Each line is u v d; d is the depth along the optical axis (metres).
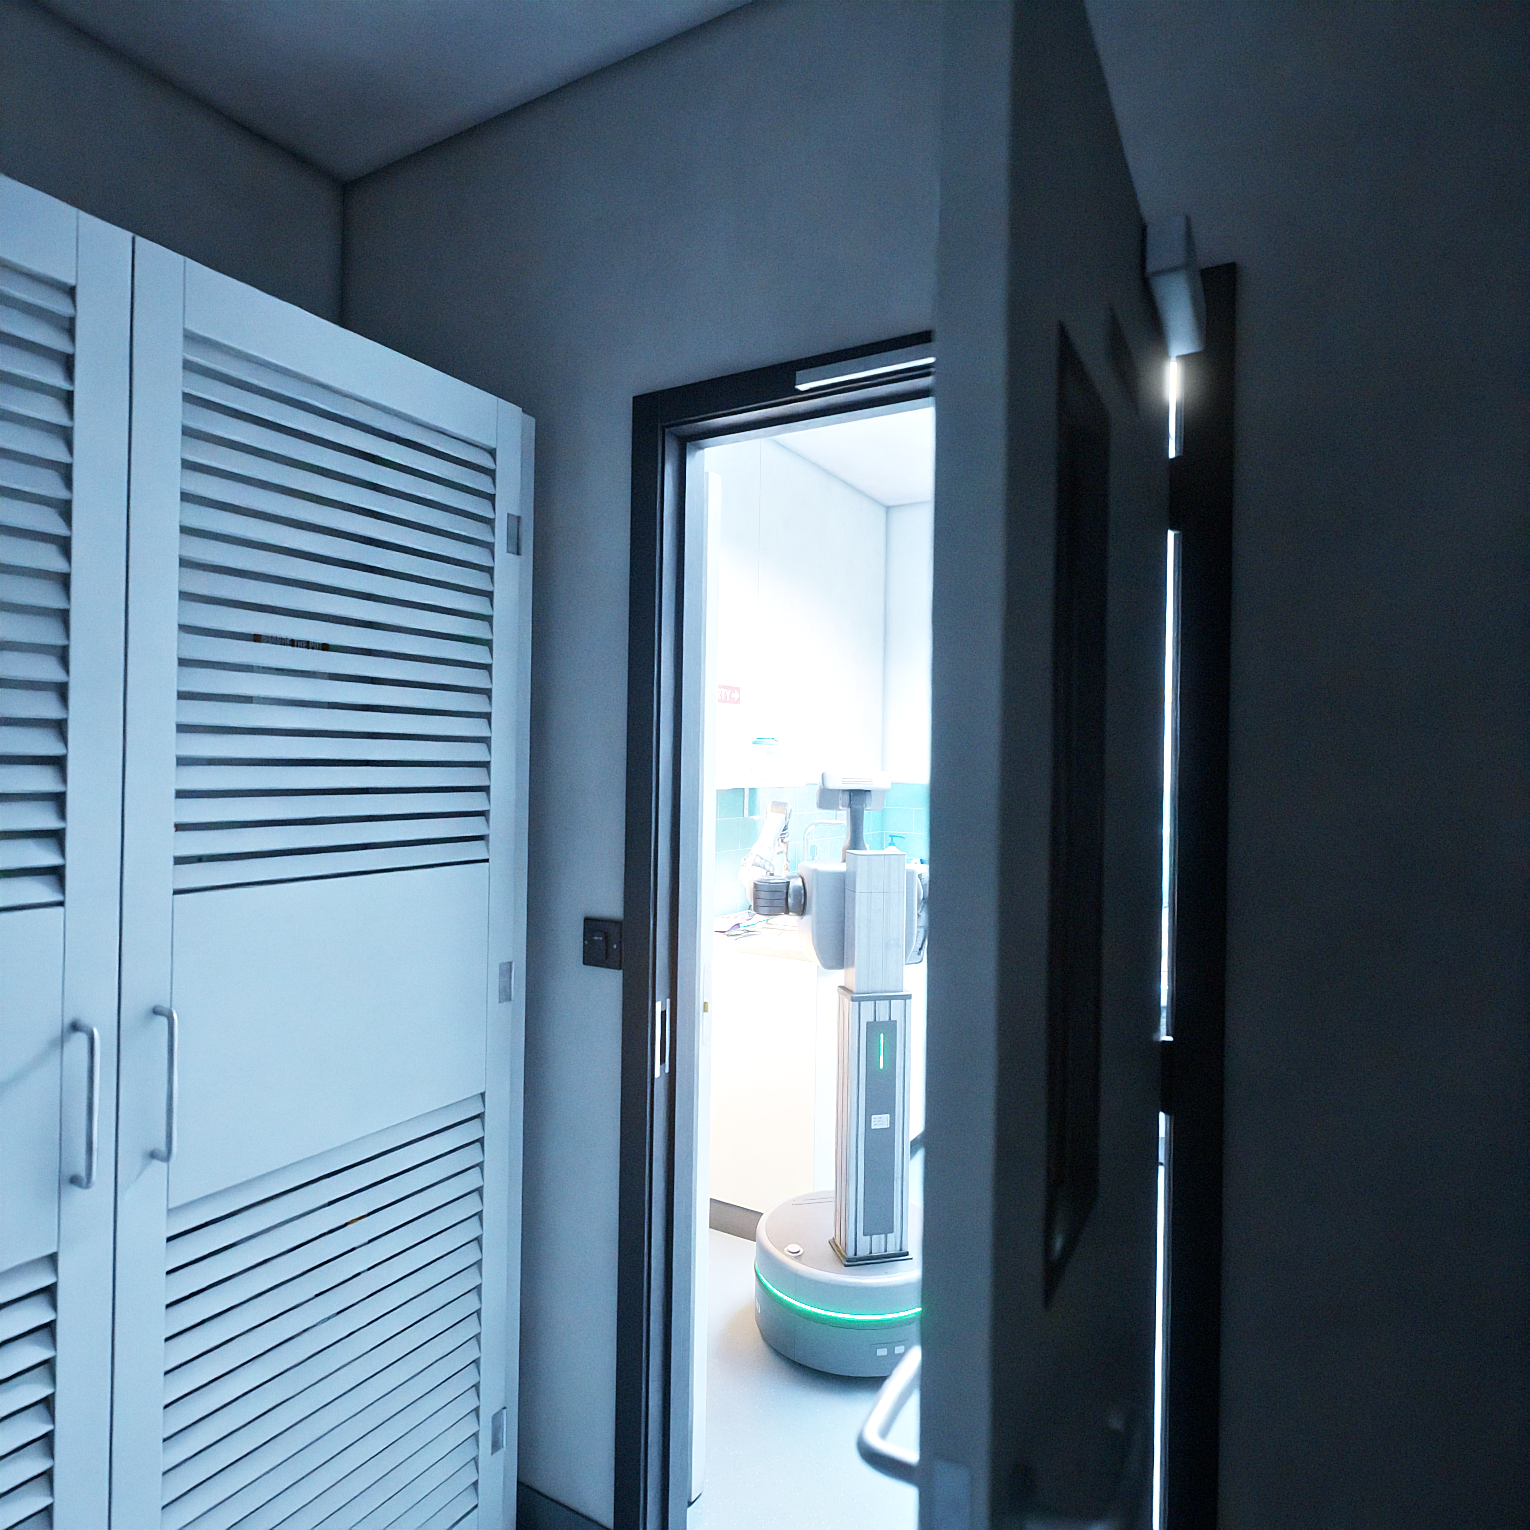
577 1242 1.802
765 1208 2.998
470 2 1.652
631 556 1.739
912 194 1.488
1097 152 0.797
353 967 1.470
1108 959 0.898
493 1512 1.731
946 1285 0.566
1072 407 0.772
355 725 1.472
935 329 0.576
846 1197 2.402
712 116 1.677
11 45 1.638
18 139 1.648
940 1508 0.566
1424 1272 1.144
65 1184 1.139
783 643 3.942
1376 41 1.183
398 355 1.527
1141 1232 1.131
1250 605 1.246
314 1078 1.416
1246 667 1.247
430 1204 1.606
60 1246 1.135
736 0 1.638
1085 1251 0.813
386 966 1.521
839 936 2.510
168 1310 1.254
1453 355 1.140
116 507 1.177
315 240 2.127
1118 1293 0.979
